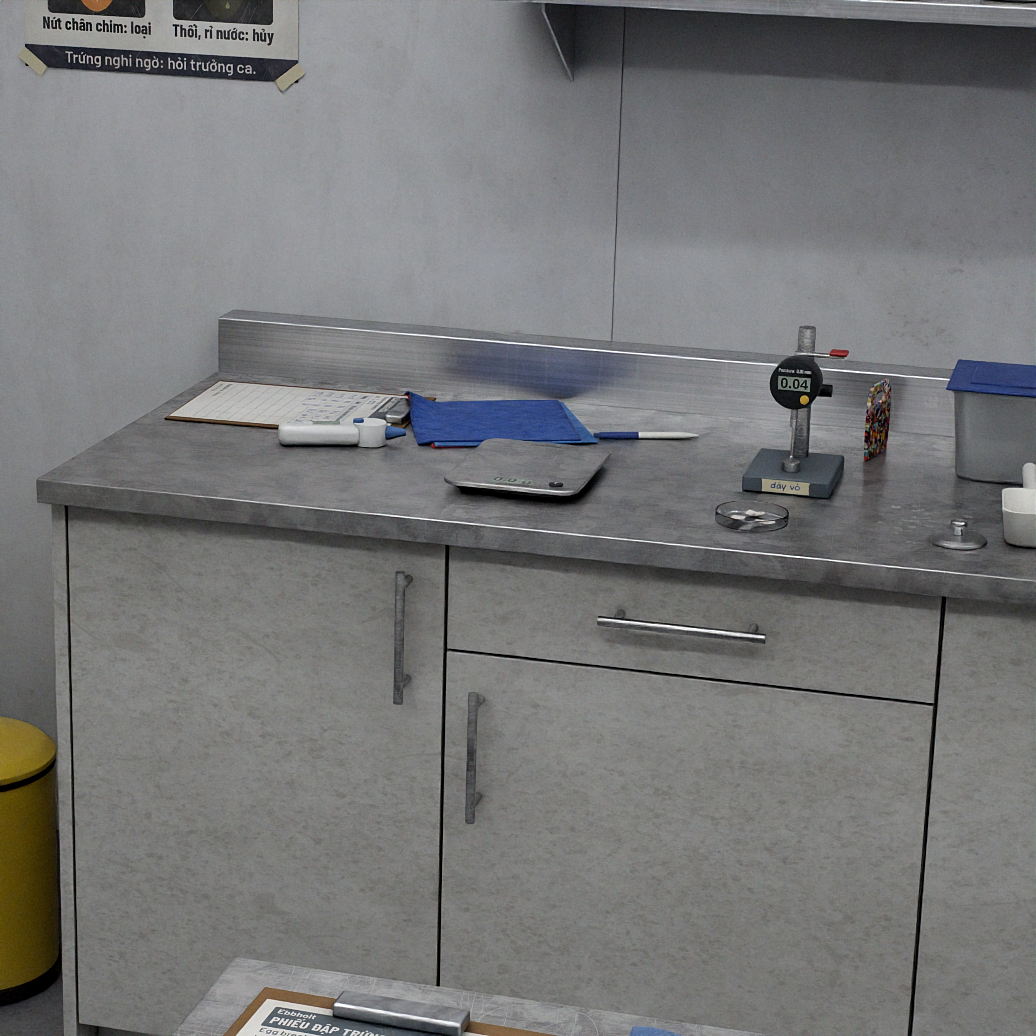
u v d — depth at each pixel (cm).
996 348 349.8
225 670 319.9
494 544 301.9
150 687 323.2
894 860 304.3
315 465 324.6
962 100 342.0
